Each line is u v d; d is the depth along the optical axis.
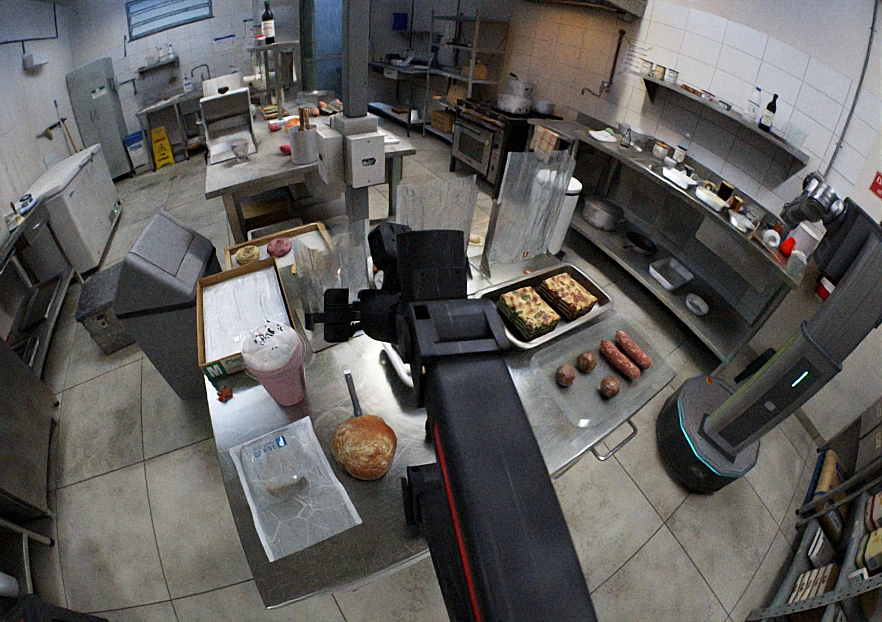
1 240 0.897
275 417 0.548
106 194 2.242
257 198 2.363
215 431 0.515
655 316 2.082
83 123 2.422
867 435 0.803
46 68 1.403
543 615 0.112
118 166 3.132
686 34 1.335
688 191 1.512
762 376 0.905
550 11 2.141
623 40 1.777
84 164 1.710
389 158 1.352
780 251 1.251
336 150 0.684
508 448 0.175
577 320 0.695
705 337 1.652
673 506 1.225
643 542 1.126
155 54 2.657
